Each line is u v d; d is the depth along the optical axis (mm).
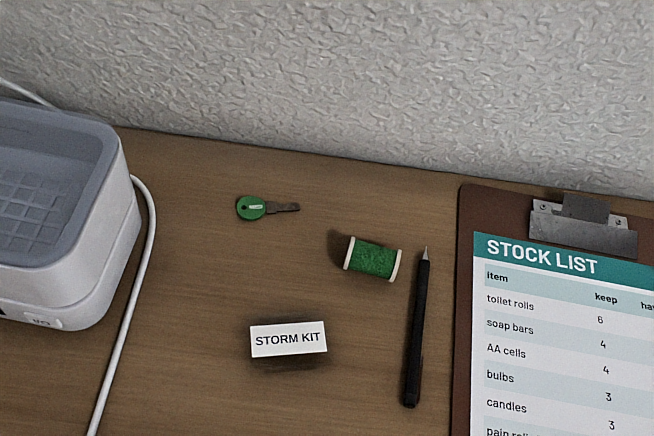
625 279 511
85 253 372
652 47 418
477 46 431
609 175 544
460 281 492
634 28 406
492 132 508
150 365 429
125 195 425
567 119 487
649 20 400
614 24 405
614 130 493
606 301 498
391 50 441
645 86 449
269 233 498
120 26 444
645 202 564
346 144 539
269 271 479
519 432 431
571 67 440
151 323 445
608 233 528
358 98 487
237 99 501
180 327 446
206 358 436
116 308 448
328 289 477
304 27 430
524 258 511
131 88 500
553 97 467
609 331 483
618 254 523
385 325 466
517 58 437
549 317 483
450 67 450
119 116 533
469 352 460
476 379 448
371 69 459
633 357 473
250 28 435
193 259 477
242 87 488
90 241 376
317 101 494
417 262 500
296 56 454
